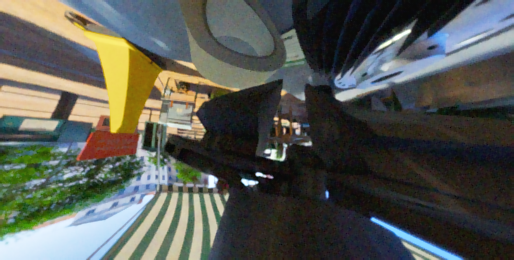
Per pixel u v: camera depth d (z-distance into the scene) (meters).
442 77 0.506
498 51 0.183
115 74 0.864
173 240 1.116
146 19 0.126
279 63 0.098
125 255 1.058
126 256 1.052
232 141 0.052
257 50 0.132
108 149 0.826
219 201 2.019
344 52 0.053
